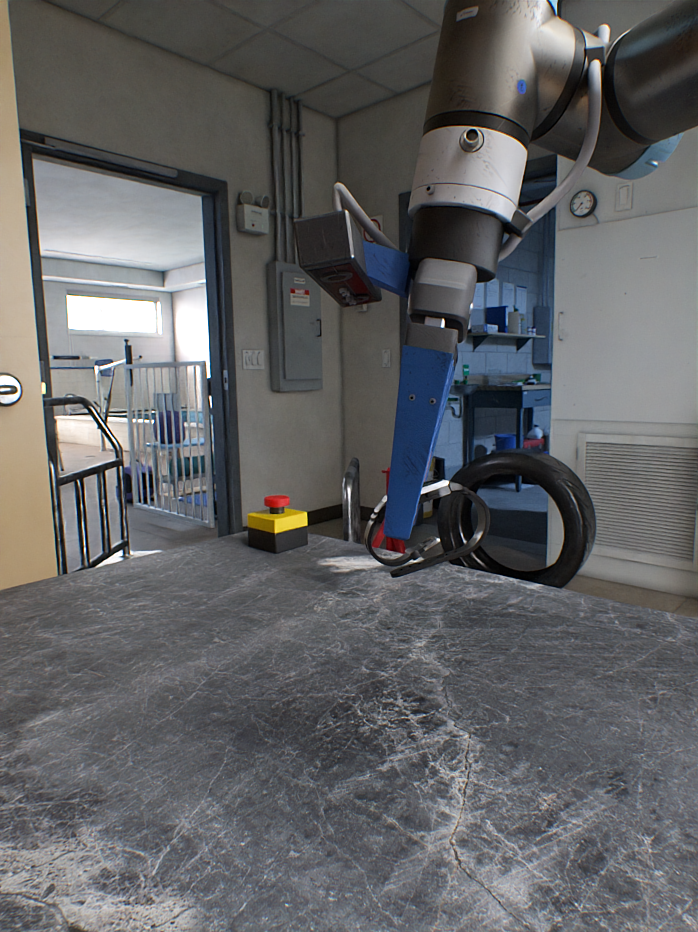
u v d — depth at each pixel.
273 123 3.775
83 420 9.986
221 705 0.523
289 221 4.004
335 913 0.319
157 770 0.438
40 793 0.416
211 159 3.551
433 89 0.363
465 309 0.335
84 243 9.329
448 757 0.447
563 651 0.612
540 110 0.367
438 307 0.331
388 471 3.316
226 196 3.629
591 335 2.999
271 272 3.871
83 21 2.981
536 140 0.392
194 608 0.745
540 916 0.315
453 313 0.330
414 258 0.369
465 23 0.345
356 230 0.354
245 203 3.656
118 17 2.991
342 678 0.566
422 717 0.499
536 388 5.456
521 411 5.333
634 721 0.488
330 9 2.958
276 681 0.563
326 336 4.329
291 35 3.178
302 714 0.507
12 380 1.216
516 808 0.393
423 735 0.475
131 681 0.568
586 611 0.713
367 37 3.210
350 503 2.005
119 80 3.131
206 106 3.500
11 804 0.406
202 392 3.905
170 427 5.397
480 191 0.348
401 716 0.501
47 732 0.488
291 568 0.893
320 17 3.023
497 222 0.362
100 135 3.084
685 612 2.676
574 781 0.418
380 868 0.348
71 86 2.966
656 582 2.945
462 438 5.691
